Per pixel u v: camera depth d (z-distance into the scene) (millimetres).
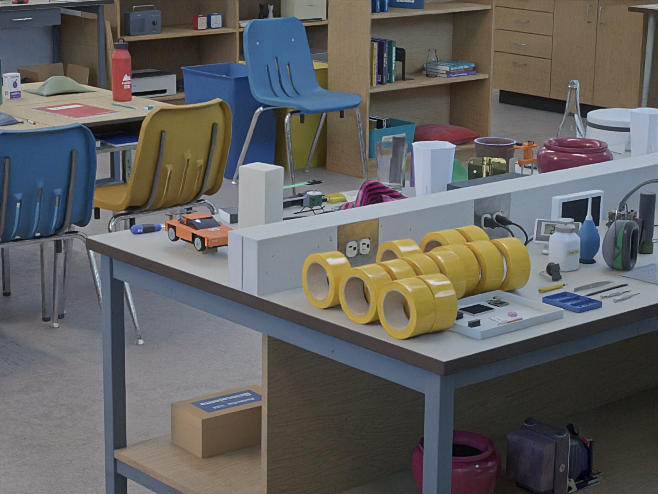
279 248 3408
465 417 3962
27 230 5192
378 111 8598
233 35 10314
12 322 5780
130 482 4383
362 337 3158
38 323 5772
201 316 5881
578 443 3760
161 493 3838
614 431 4128
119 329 3898
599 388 4290
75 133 5122
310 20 10702
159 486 3840
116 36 9716
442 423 3067
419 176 4282
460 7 8474
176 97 10079
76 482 4379
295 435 3599
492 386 4005
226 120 5682
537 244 3854
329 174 8337
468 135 8686
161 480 3819
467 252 3365
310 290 3332
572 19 9956
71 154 5138
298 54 8124
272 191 3634
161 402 4995
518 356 3190
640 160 4240
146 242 3822
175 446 3986
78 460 4531
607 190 4087
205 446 3907
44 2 9155
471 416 3976
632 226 3597
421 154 4249
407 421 3829
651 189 4204
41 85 6319
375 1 8152
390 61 8321
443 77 8566
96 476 4421
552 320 3254
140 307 5981
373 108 8570
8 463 4504
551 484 3674
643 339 4375
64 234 5347
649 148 4835
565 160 4208
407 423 3830
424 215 3673
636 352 4366
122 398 3944
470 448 3700
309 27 11118
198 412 3930
